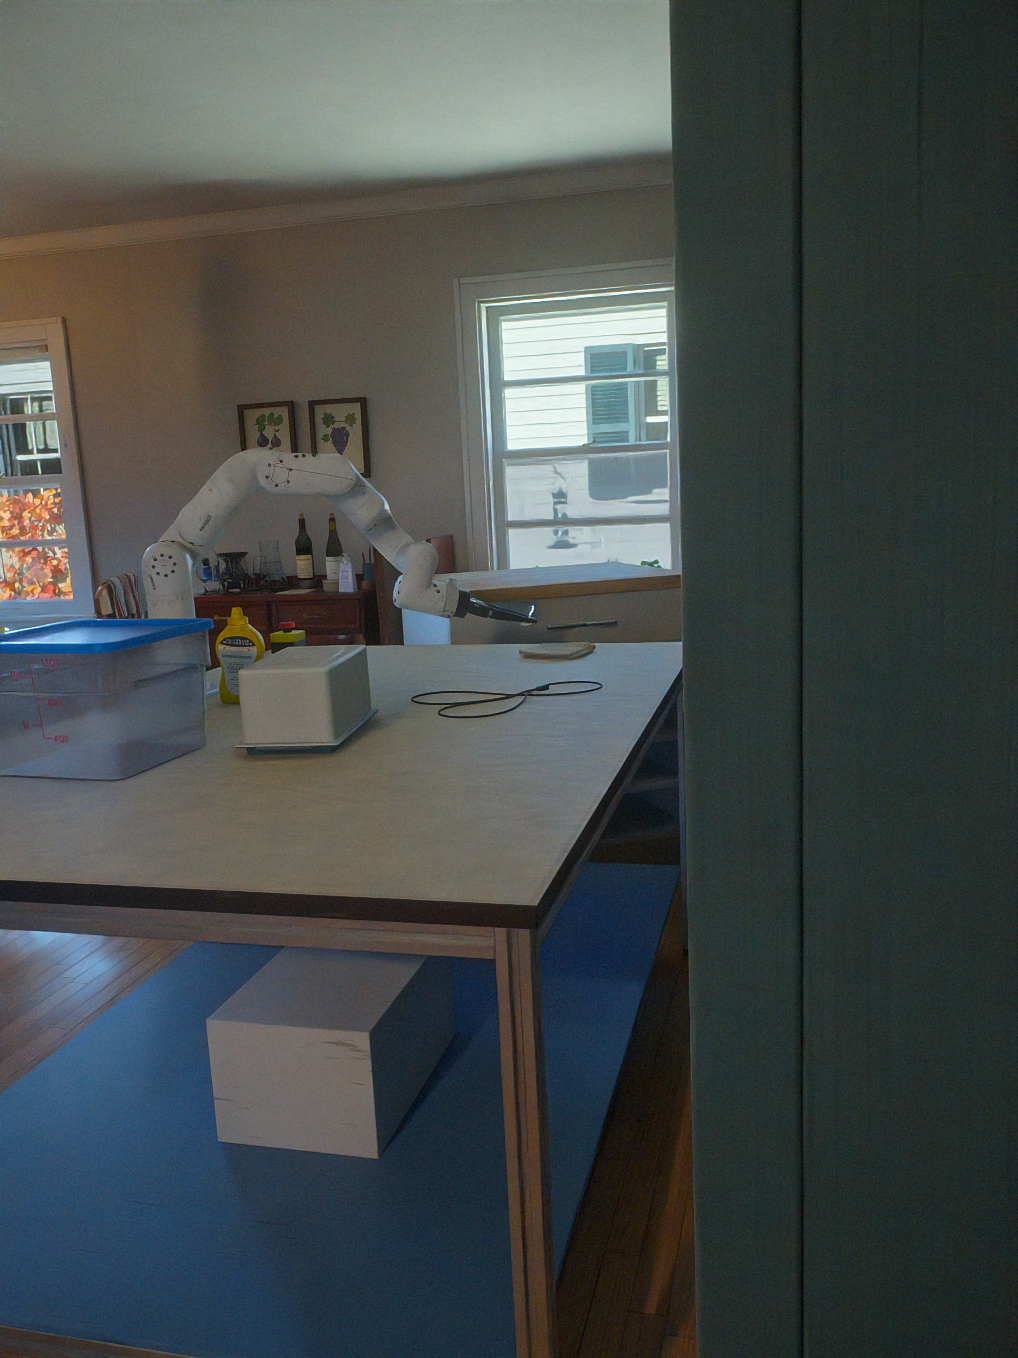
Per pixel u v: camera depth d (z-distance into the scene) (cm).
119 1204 161.4
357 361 498.0
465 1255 147.3
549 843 129.9
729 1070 19.5
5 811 154.6
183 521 231.5
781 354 17.1
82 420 537.3
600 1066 192.9
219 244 504.1
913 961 18.3
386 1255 148.0
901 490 17.1
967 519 16.9
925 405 16.8
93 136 383.4
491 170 448.4
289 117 373.6
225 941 121.9
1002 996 18.1
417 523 504.8
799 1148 19.5
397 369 494.1
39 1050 256.8
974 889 17.9
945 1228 19.0
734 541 17.8
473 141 409.4
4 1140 179.1
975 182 16.1
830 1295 19.8
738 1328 20.4
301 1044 168.8
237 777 167.2
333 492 230.8
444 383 490.0
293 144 402.8
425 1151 170.7
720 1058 19.5
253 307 505.5
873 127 16.3
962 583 17.1
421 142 407.6
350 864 125.9
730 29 16.5
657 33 317.4
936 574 17.2
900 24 15.9
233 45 311.6
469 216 474.3
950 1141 18.7
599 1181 199.2
